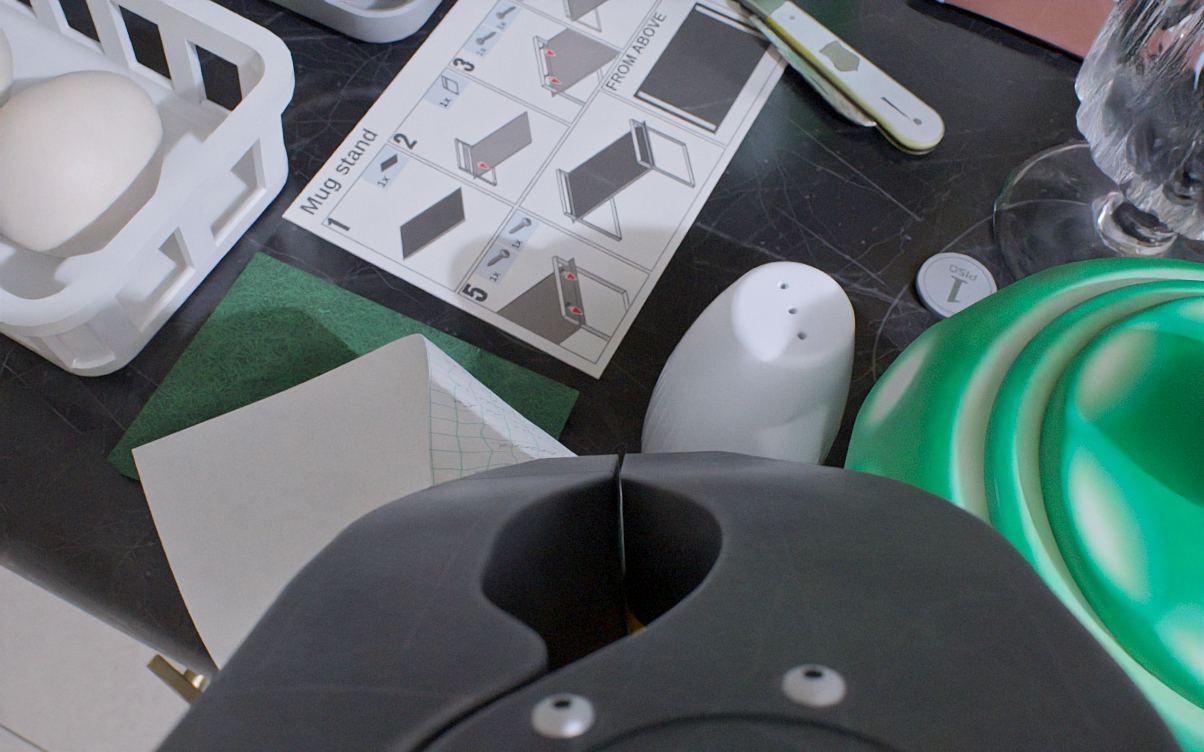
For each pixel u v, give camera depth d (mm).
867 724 65
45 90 279
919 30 367
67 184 273
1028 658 72
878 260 325
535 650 77
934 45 365
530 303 310
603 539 128
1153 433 170
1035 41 368
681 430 252
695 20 362
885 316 316
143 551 272
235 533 267
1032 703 67
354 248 315
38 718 1065
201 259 298
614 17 361
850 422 300
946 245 329
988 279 320
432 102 340
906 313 317
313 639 81
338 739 68
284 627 83
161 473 271
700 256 322
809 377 222
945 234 330
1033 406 180
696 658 74
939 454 183
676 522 115
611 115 342
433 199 324
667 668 73
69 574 275
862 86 345
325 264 312
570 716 67
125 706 1075
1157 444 169
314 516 268
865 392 304
